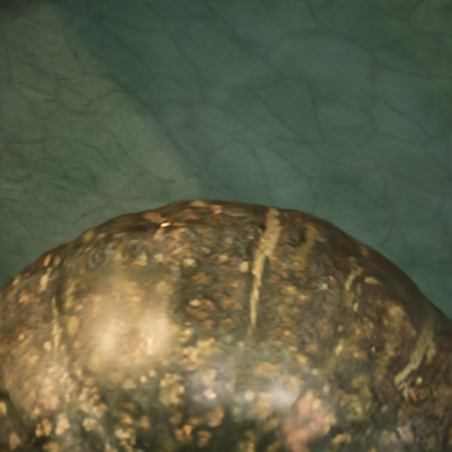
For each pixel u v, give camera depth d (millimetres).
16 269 421
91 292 126
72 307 126
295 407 119
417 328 131
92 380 121
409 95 311
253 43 309
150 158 355
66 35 322
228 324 121
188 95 330
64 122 351
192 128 340
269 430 119
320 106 321
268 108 327
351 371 122
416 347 129
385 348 125
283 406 119
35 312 130
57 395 122
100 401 121
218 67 319
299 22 300
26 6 317
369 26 295
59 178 373
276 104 325
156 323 122
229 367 119
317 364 121
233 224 133
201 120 337
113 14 312
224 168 351
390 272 137
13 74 340
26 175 376
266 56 311
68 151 362
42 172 373
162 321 121
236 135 338
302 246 131
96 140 354
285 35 304
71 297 127
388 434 122
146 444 120
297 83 317
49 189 379
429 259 363
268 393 119
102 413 121
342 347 123
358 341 124
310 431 119
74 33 321
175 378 119
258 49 310
